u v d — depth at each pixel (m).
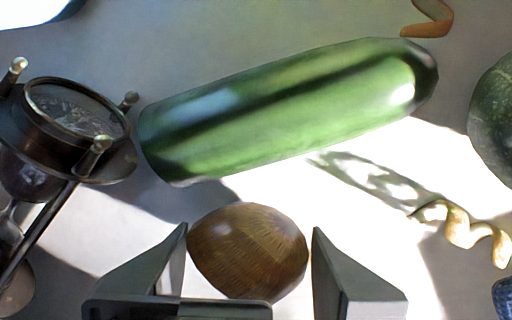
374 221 0.271
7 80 0.246
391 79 0.209
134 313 0.188
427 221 0.258
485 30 0.229
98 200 0.314
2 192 0.335
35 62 0.300
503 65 0.204
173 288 0.233
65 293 0.344
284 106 0.220
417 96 0.214
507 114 0.195
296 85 0.218
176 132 0.237
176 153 0.239
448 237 0.247
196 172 0.246
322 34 0.251
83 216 0.321
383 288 0.200
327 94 0.214
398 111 0.217
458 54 0.236
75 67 0.293
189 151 0.237
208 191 0.292
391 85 0.209
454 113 0.244
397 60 0.209
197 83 0.276
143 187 0.303
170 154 0.240
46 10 0.245
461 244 0.246
